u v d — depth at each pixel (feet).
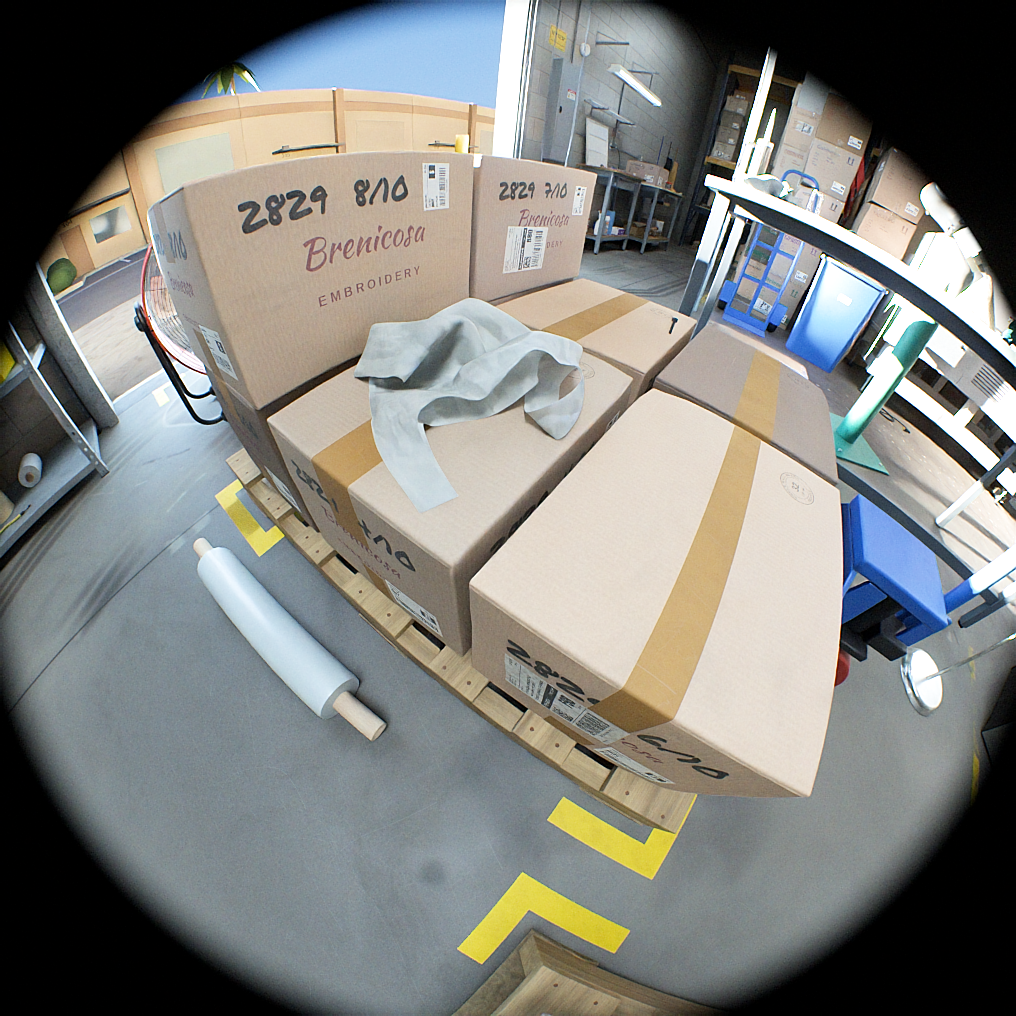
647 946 1.108
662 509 1.180
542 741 1.534
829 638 0.903
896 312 4.632
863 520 1.413
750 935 1.061
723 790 0.903
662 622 0.921
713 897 1.265
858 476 2.751
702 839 1.506
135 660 1.745
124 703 1.541
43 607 1.717
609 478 1.244
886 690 2.039
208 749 1.546
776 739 0.717
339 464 1.176
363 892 1.241
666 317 2.474
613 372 1.757
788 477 1.383
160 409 3.520
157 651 1.832
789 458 1.476
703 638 0.896
